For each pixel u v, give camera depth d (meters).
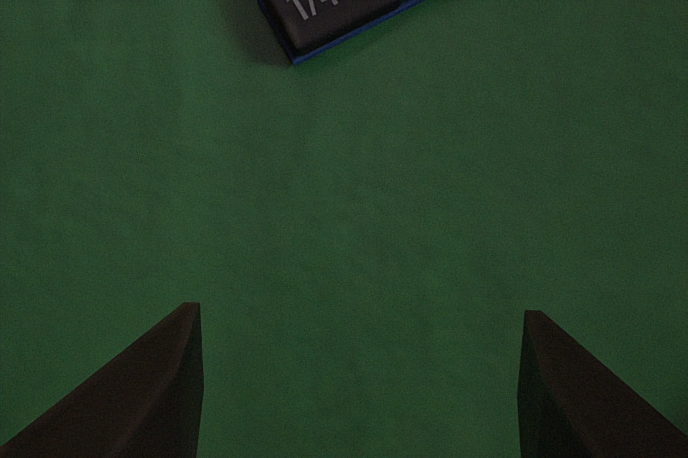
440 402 0.185
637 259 0.190
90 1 0.202
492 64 0.198
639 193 0.193
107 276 0.191
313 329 0.188
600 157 0.195
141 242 0.192
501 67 0.198
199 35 0.200
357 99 0.197
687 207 0.193
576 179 0.194
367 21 0.197
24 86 0.198
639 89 0.197
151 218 0.193
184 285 0.190
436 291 0.190
